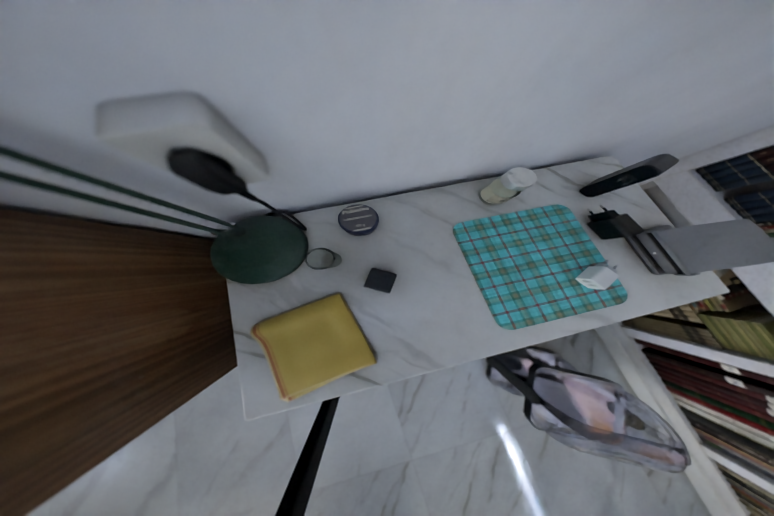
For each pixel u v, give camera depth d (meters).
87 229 0.205
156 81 0.102
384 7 0.092
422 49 0.114
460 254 0.292
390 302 0.270
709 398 0.677
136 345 0.210
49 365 0.156
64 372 0.161
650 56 0.156
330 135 0.168
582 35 0.126
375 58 0.113
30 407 0.143
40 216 0.178
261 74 0.109
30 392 0.144
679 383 0.740
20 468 0.132
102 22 0.078
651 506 0.770
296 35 0.095
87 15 0.076
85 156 0.137
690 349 0.665
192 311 0.280
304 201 0.295
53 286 0.171
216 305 0.322
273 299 0.267
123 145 0.107
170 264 0.274
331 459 0.791
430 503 0.758
